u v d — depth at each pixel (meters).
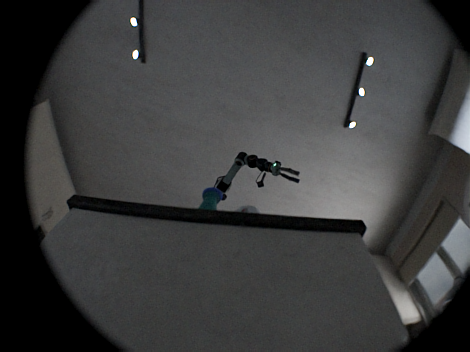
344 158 2.322
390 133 2.179
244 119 2.104
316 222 0.551
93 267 0.375
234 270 0.422
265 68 1.877
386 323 0.336
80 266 0.369
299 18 1.679
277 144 2.236
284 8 1.641
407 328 2.272
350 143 2.235
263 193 2.546
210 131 2.162
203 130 2.156
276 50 1.804
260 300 0.370
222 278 0.402
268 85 1.949
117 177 2.427
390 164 2.363
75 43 1.695
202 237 0.491
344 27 1.706
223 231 0.516
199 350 0.282
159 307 0.333
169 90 1.959
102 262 0.390
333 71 1.888
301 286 0.403
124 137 2.182
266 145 2.241
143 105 2.022
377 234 2.919
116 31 1.683
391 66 1.853
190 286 0.378
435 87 1.931
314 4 1.623
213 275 0.406
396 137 2.201
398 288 2.498
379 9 1.620
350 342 0.307
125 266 0.393
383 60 1.830
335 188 2.517
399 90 1.959
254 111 2.066
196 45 1.775
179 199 2.583
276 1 1.615
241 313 0.344
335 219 0.569
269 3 1.623
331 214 2.715
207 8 1.634
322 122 2.123
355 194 2.563
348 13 1.649
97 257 0.398
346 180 2.463
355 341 0.309
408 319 2.100
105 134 2.161
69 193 2.287
